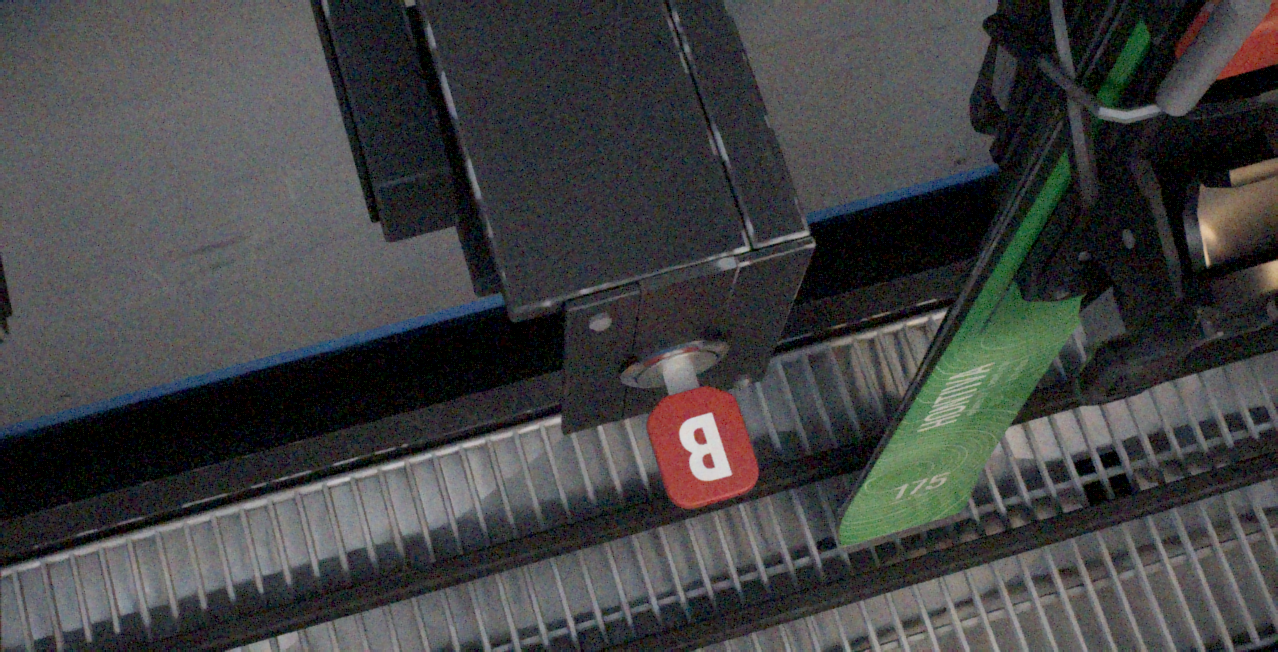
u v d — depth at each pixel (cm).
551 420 126.1
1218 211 64.4
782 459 125.8
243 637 117.5
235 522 124.3
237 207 111.5
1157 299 66.5
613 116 42.5
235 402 147.5
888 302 128.7
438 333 146.3
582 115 42.5
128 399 139.6
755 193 42.0
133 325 124.3
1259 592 126.3
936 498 120.6
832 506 127.6
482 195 41.7
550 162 42.1
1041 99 74.0
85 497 150.2
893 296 128.9
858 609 125.2
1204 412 132.3
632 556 124.5
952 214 156.9
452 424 124.4
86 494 150.3
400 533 123.2
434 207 48.0
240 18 90.7
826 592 119.9
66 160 99.3
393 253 126.0
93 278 115.0
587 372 45.8
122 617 122.8
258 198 111.1
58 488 150.3
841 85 121.5
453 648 120.7
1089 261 74.5
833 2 109.1
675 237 41.6
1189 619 123.2
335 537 122.7
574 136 42.3
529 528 124.3
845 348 130.3
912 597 126.0
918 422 101.1
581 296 41.1
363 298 132.5
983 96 82.9
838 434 129.6
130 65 91.8
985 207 157.8
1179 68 51.2
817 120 126.1
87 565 123.0
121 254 112.9
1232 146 67.1
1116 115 62.0
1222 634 123.0
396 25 47.3
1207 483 123.5
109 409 140.5
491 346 153.5
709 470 45.5
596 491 126.1
